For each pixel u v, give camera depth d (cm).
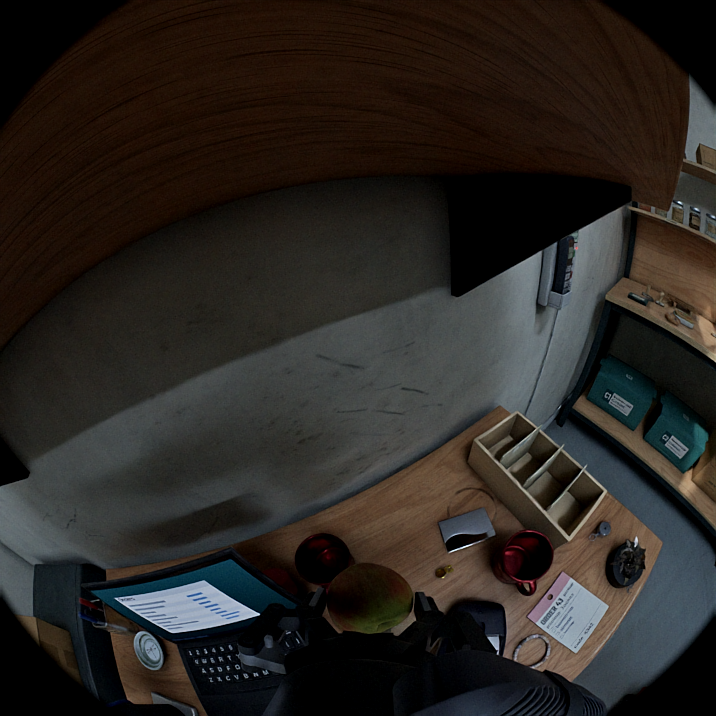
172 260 17.1
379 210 24.2
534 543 26.9
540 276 45.9
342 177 19.3
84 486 18.2
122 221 7.4
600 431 95.4
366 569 15.4
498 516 36.4
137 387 19.8
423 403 44.2
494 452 47.7
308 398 31.7
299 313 25.9
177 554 34.0
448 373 43.7
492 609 20.7
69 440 15.6
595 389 104.9
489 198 21.6
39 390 11.4
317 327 27.7
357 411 37.1
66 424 15.0
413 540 36.5
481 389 53.3
